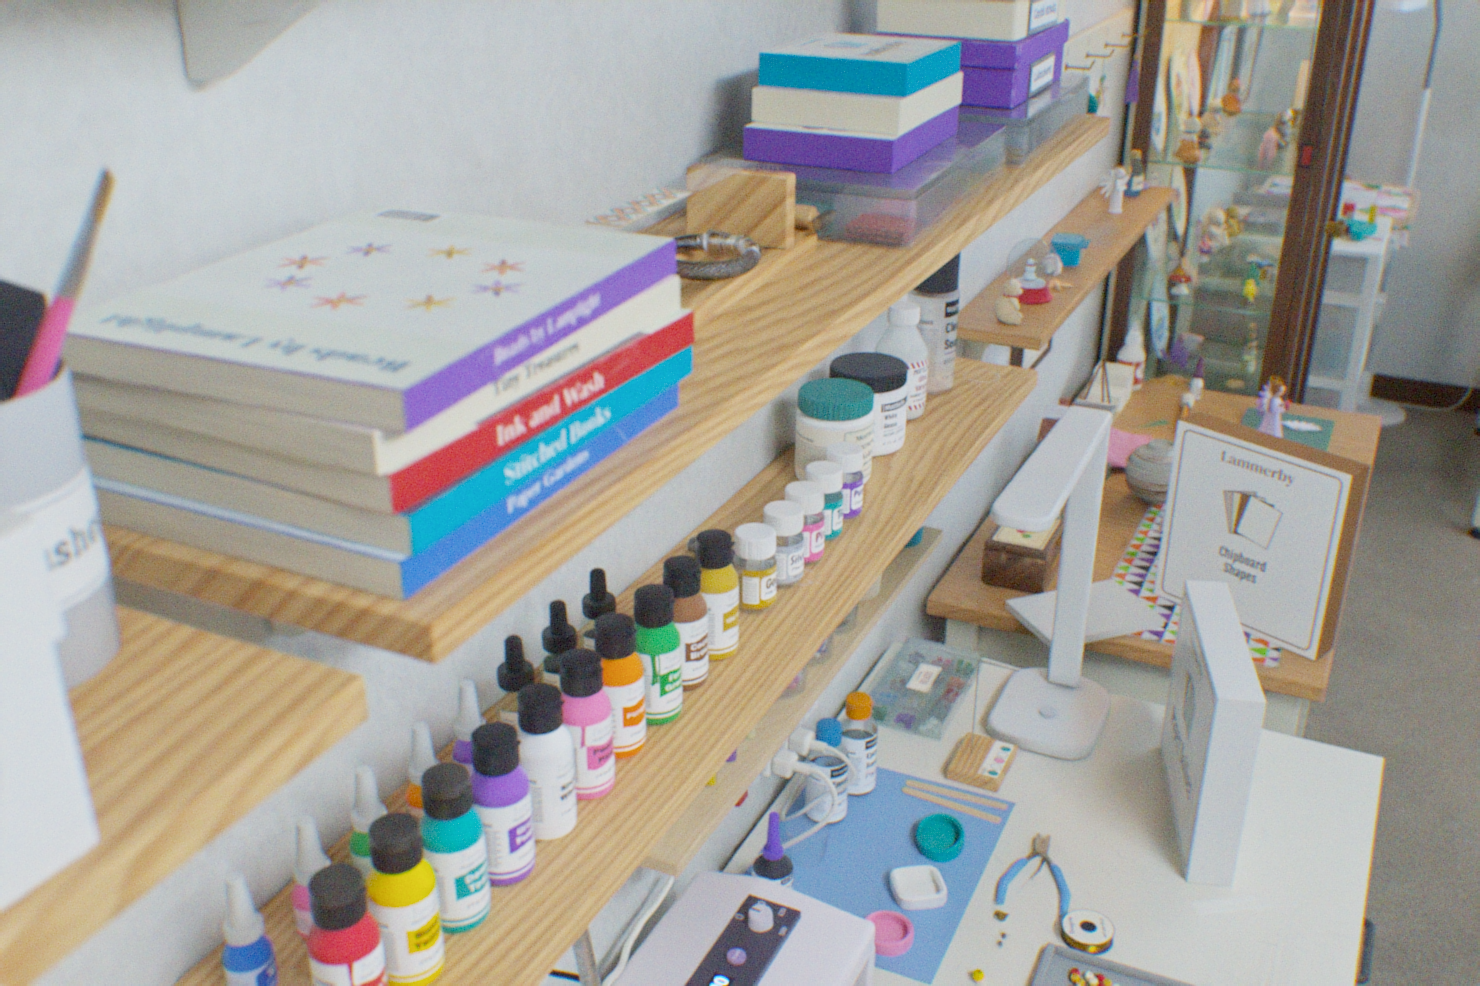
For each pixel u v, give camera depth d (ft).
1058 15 4.578
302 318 2.015
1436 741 9.928
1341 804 5.213
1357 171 15.038
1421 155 14.726
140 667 1.746
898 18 4.357
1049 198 7.488
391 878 2.479
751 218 3.271
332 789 2.912
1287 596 6.098
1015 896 4.761
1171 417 8.575
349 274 2.209
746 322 2.946
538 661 3.571
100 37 2.084
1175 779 5.141
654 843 3.023
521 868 2.814
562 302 2.092
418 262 2.269
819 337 2.882
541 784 2.878
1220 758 4.606
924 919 4.650
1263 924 4.645
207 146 2.303
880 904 4.713
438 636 1.859
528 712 2.830
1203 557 6.354
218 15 2.161
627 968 4.059
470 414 1.968
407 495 1.867
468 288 2.146
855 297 3.103
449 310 2.050
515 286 2.156
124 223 2.184
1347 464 5.818
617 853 2.913
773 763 4.776
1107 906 4.719
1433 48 13.790
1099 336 9.446
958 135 4.393
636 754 3.220
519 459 2.060
